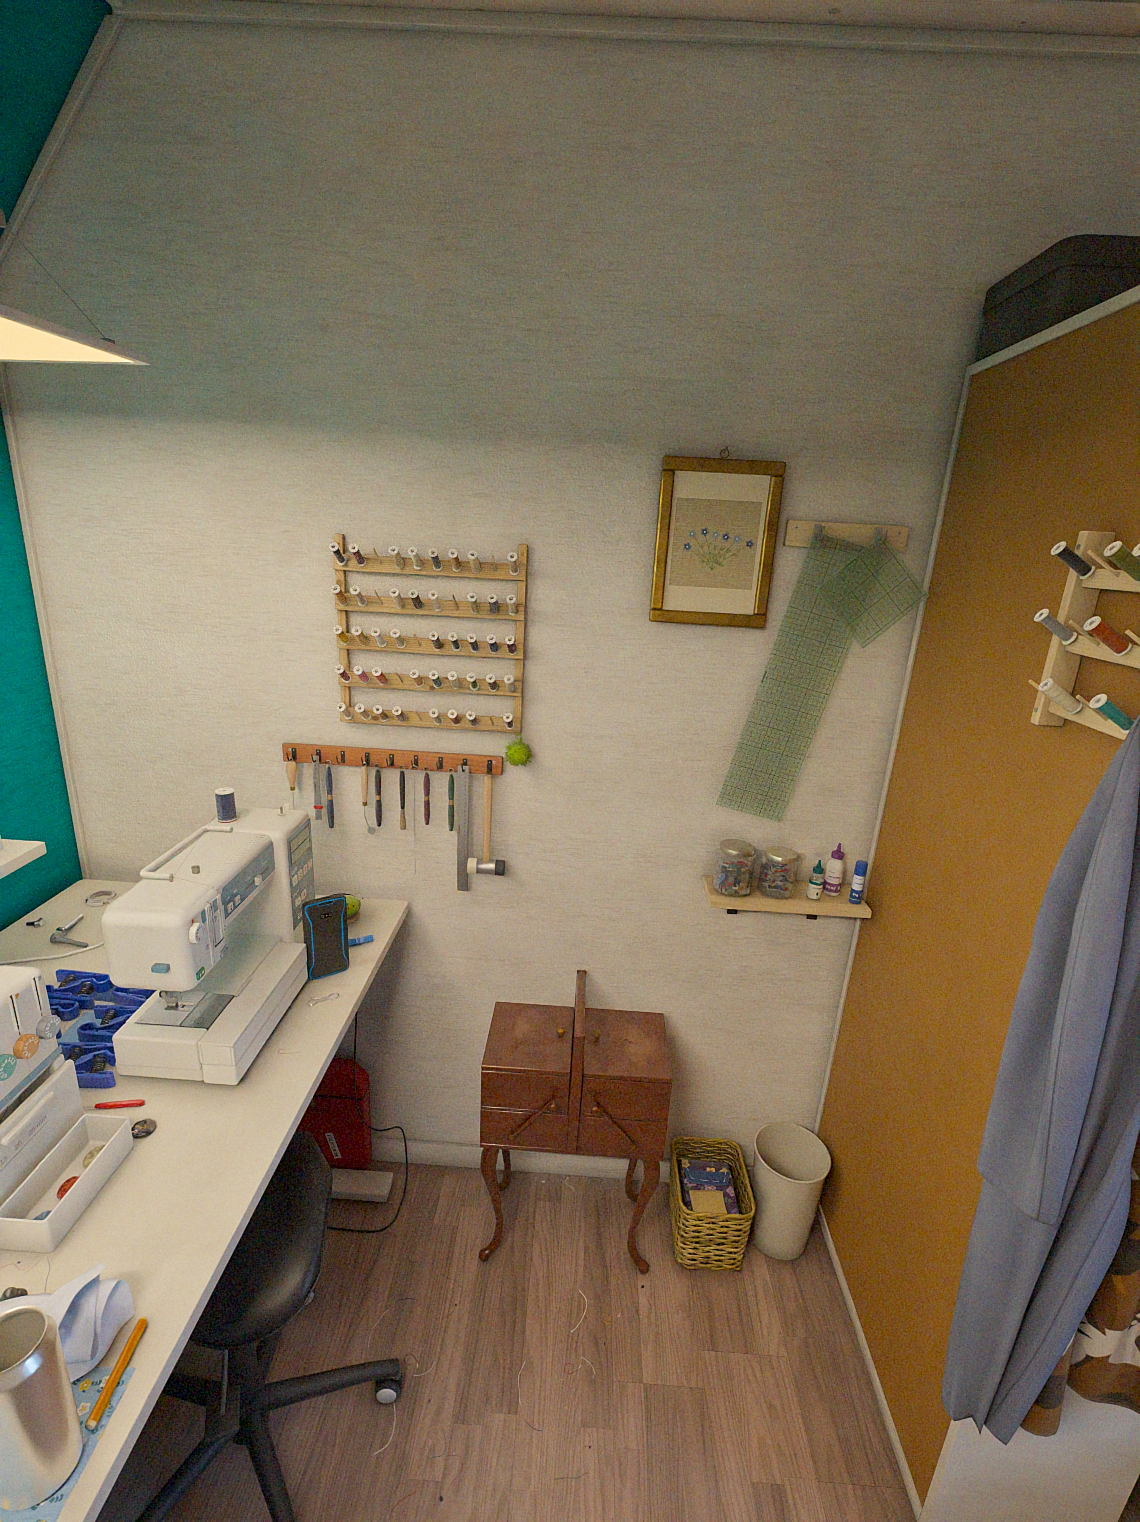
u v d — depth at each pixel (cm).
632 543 145.7
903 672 151.5
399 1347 152.1
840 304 131.5
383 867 170.5
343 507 145.8
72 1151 95.2
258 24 122.3
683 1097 187.6
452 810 161.0
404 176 128.1
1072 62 119.5
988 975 114.4
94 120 127.4
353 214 130.2
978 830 119.8
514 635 152.4
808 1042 180.8
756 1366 152.3
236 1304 105.0
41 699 156.8
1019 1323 93.8
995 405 122.8
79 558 151.1
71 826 168.5
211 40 123.3
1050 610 104.6
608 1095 153.7
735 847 156.6
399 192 128.9
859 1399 147.4
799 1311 163.8
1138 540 88.4
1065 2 110.8
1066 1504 118.6
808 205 127.1
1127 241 103.7
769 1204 171.5
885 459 139.1
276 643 155.0
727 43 120.6
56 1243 84.3
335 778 164.0
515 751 154.5
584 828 165.4
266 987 119.9
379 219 130.3
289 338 136.8
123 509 147.7
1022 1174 89.1
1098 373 97.5
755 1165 174.8
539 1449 136.4
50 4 114.1
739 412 137.6
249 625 154.0
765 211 127.6
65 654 157.6
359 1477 130.9
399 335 135.9
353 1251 171.8
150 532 148.9
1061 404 105.0
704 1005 178.7
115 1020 119.4
